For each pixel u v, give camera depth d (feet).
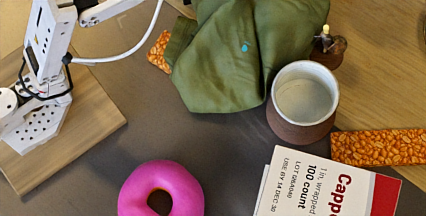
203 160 3.602
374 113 3.656
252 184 3.570
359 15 3.793
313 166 2.915
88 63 3.210
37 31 3.060
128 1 2.918
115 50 3.753
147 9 3.811
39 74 3.181
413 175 3.574
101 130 3.591
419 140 3.570
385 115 3.653
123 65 3.732
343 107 3.665
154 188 3.491
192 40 3.633
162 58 3.690
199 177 3.580
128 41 3.765
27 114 3.562
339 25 3.779
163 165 3.473
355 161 3.547
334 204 2.876
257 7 3.530
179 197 3.434
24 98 3.413
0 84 3.654
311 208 2.872
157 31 3.779
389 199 2.880
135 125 3.650
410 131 3.582
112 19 3.797
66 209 3.542
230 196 3.556
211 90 3.575
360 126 3.639
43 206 3.547
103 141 3.629
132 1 2.930
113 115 3.610
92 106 3.623
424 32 3.702
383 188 2.891
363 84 3.696
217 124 3.649
